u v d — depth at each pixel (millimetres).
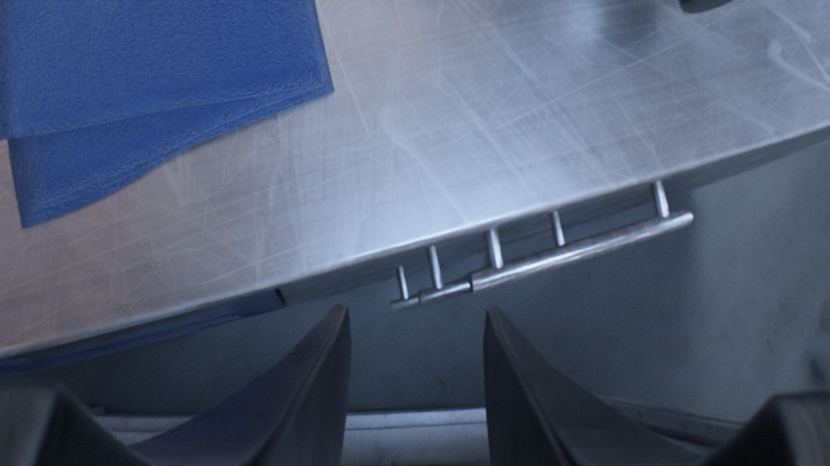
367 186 395
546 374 103
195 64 378
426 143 403
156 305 369
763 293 1377
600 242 467
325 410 115
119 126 370
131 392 1179
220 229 380
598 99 423
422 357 1261
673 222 477
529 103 416
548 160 412
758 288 1376
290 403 92
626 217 1354
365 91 402
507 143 410
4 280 358
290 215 387
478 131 409
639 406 1009
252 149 389
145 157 370
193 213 379
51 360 1009
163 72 375
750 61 444
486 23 419
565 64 423
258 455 76
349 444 1077
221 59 380
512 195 406
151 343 1196
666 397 1315
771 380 1353
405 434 1091
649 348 1324
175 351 1200
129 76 372
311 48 392
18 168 365
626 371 1311
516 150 410
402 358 1255
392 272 973
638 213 1359
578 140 417
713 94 435
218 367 1207
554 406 91
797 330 1377
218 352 1211
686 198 1379
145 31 376
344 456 1073
